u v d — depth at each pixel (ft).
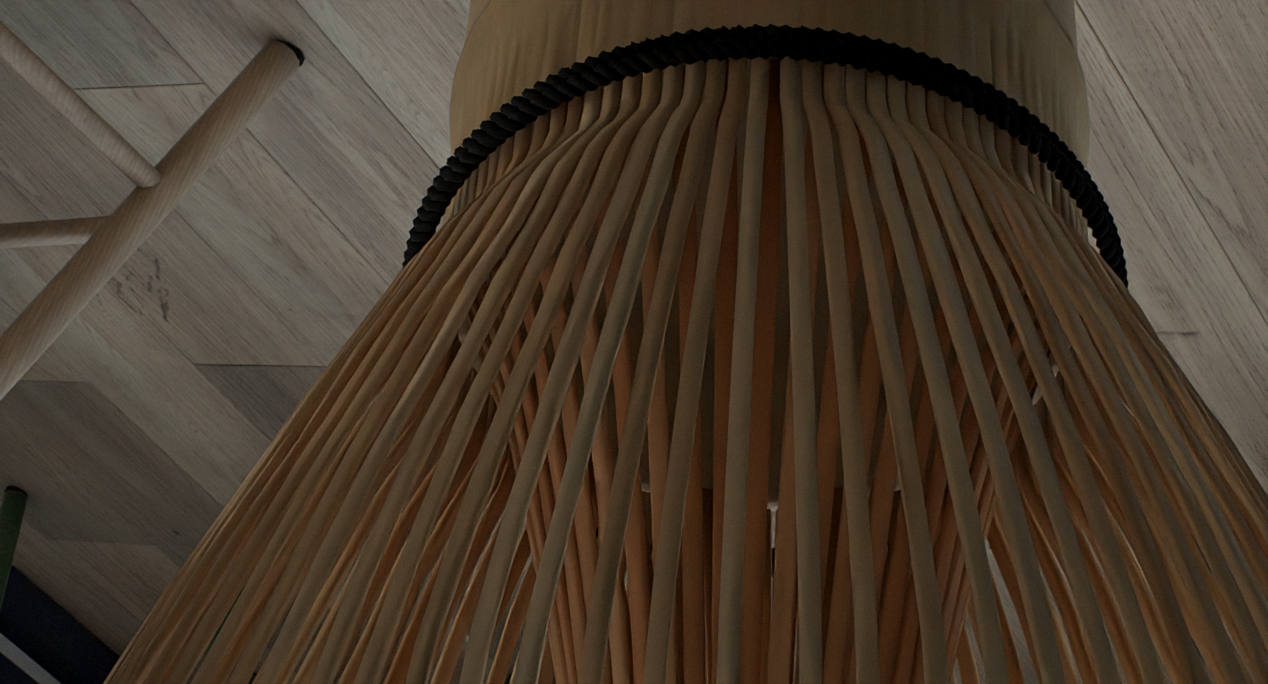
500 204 0.443
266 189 9.434
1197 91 7.607
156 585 12.369
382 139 8.982
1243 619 0.358
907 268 0.403
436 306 0.415
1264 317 8.343
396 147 8.996
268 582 0.464
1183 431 0.403
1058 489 0.362
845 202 0.463
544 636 0.328
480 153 0.476
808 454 0.357
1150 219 8.125
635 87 0.469
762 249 0.456
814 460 0.356
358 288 9.780
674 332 0.552
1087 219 0.481
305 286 9.878
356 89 8.798
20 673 12.647
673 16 0.478
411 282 0.439
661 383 0.448
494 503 0.513
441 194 0.482
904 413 0.366
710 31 0.464
